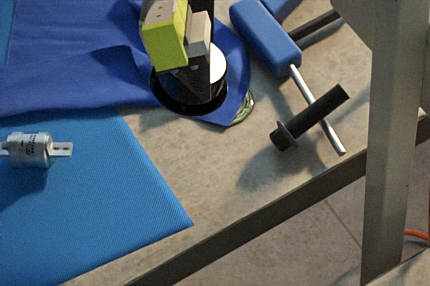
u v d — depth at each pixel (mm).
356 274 1664
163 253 865
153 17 712
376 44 704
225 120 922
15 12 1007
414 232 1670
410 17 662
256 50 951
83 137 929
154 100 938
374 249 915
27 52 981
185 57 715
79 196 898
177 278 889
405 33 673
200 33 746
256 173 897
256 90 941
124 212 887
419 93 739
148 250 868
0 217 894
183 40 735
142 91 943
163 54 714
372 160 815
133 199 893
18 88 959
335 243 1695
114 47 964
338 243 1695
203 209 883
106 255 868
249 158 905
